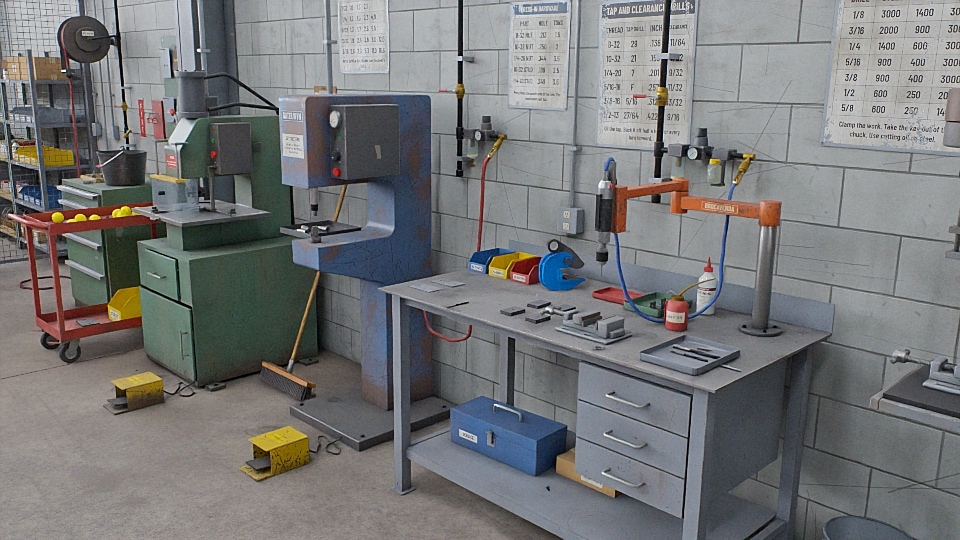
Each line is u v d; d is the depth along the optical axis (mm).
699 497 2373
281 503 3350
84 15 6584
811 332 2758
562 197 3639
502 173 3881
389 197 3978
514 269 3427
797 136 2840
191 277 4400
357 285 4876
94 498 3373
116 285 5605
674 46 3124
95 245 5528
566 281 3261
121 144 7106
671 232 3263
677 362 2440
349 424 3995
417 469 3652
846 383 2848
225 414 4221
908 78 2557
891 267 2682
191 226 4604
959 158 2493
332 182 3687
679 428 2395
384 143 3705
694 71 3084
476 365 4221
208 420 4146
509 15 3701
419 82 4207
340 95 3645
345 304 4998
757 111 2931
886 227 2675
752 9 2887
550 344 2734
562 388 3813
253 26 5273
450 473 3222
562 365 3791
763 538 2771
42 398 4403
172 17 6062
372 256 3918
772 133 2903
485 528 3180
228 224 4760
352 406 4213
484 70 3864
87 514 3251
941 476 2669
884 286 2707
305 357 5006
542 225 3749
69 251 6014
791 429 2816
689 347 2578
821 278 2855
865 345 2781
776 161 2908
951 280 2560
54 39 7134
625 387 2515
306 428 4064
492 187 3943
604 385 2574
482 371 4194
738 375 2349
